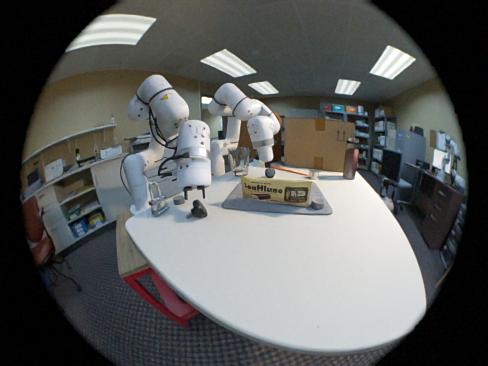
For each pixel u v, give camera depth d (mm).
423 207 873
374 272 101
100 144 1236
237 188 408
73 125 702
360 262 127
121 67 1004
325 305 89
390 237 144
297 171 584
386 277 83
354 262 131
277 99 4425
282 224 242
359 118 3189
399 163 971
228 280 138
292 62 1808
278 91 3744
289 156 657
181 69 1877
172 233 221
